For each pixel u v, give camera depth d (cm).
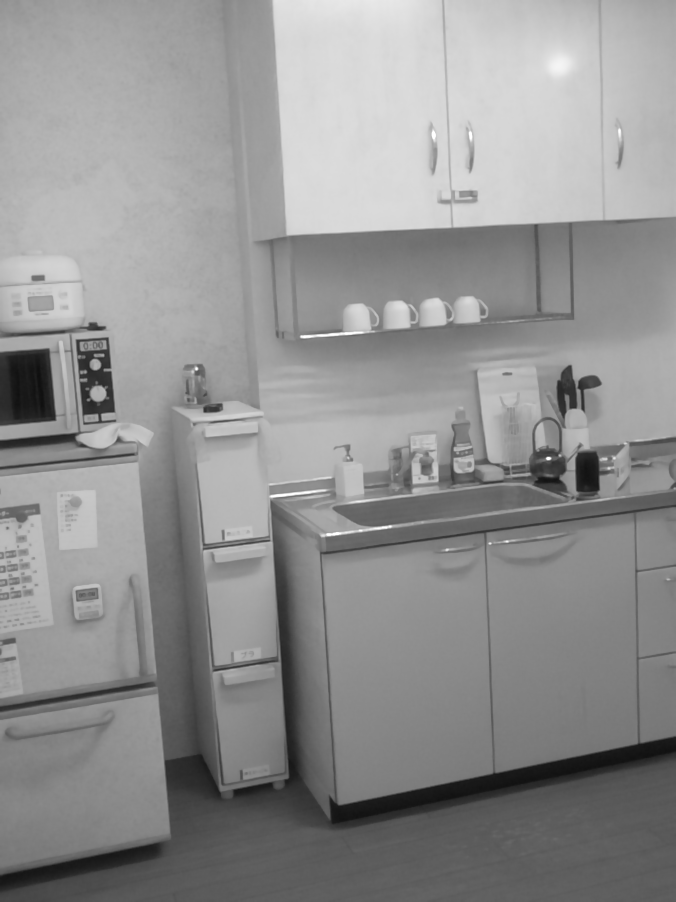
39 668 266.8
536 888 260.7
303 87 278.4
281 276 320.8
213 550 300.5
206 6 316.2
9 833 269.8
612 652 308.6
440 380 340.2
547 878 264.6
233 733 309.2
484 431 341.6
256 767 312.6
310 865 276.6
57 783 271.8
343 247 325.3
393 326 311.2
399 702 290.6
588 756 318.5
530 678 301.7
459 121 292.1
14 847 270.7
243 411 302.8
